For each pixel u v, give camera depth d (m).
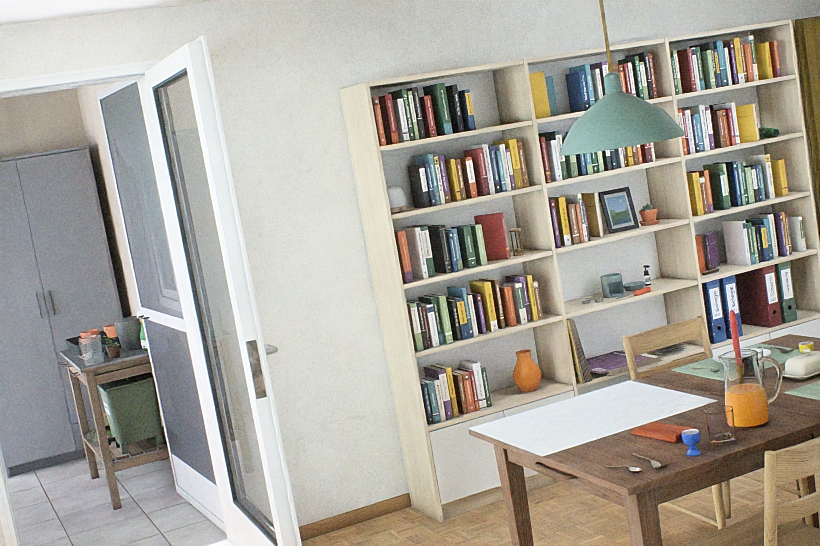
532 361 5.316
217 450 5.096
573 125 3.359
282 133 4.995
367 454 5.237
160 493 6.249
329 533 5.150
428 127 4.985
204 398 5.120
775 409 3.361
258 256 4.975
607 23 5.681
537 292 5.237
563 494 5.141
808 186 5.867
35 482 6.945
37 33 4.547
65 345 7.244
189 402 5.500
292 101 5.008
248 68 4.917
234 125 4.903
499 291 5.166
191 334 5.090
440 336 5.050
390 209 4.967
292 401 5.072
